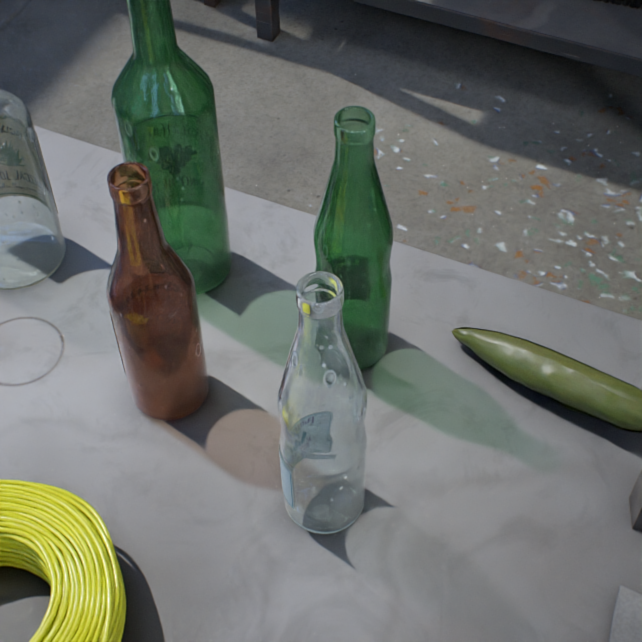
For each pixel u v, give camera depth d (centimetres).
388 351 91.6
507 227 216.0
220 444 86.3
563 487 83.5
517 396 88.7
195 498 83.3
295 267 97.4
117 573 74.8
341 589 78.7
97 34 255.0
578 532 81.2
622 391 83.8
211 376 90.3
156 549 80.8
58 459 85.6
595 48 218.3
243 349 91.9
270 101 239.8
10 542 77.0
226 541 81.1
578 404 85.3
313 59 248.4
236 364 91.0
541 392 86.9
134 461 85.4
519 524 81.6
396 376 90.0
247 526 81.8
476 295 95.2
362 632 76.7
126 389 89.6
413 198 221.2
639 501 79.8
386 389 89.3
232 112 237.8
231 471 84.7
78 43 253.0
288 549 80.6
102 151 106.9
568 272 208.7
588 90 240.7
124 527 81.9
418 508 82.6
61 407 88.6
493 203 220.0
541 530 81.3
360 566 79.7
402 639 76.3
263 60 248.4
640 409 83.1
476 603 77.9
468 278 96.4
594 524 81.6
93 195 103.3
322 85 242.9
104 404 88.7
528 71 244.9
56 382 90.1
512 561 79.8
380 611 77.6
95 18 258.7
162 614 77.7
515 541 80.8
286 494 79.5
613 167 225.9
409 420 87.4
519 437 86.3
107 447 86.2
